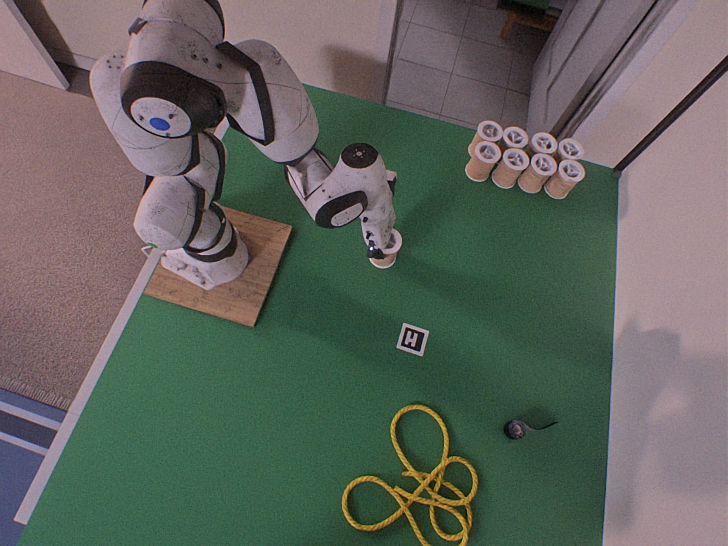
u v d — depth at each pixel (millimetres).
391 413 1033
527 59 2581
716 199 909
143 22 505
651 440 899
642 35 1379
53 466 938
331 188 821
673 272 983
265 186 1257
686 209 998
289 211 1230
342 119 1375
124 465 947
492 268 1204
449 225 1248
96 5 1893
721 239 864
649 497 857
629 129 1677
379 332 1109
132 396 1006
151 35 495
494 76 2503
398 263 1190
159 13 506
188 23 512
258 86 542
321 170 856
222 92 537
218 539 905
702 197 954
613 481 979
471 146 1338
